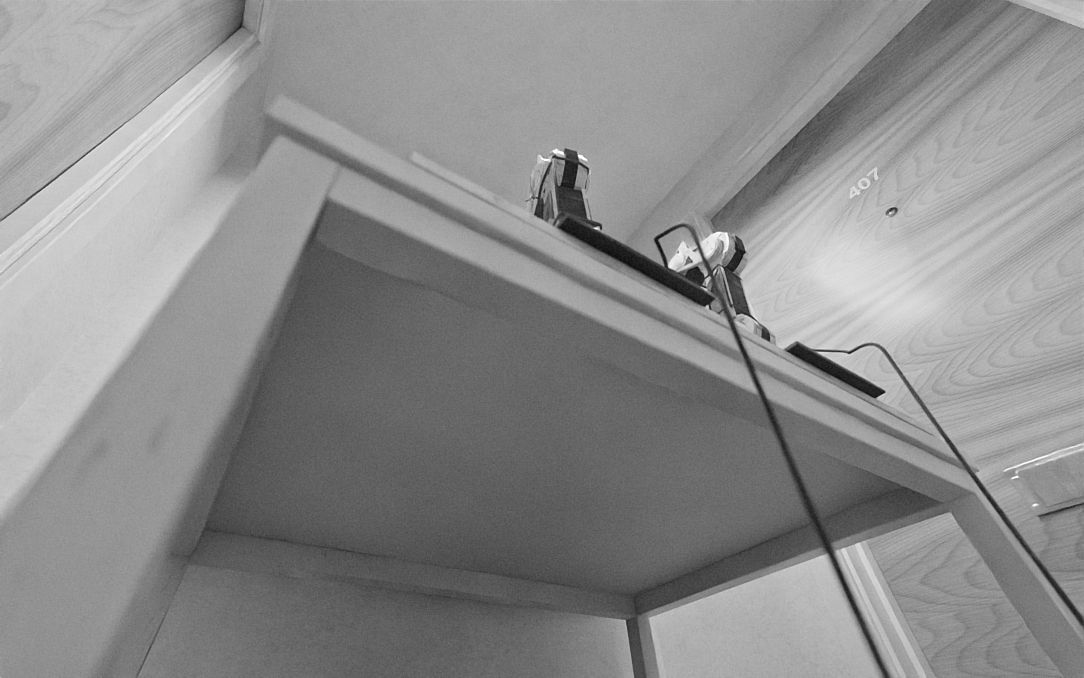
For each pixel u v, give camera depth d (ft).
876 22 4.647
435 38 5.210
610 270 1.476
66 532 0.510
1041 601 1.999
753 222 5.463
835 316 4.232
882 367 3.759
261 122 5.615
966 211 3.643
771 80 5.636
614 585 3.523
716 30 5.279
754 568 3.009
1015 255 3.303
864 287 4.097
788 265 4.847
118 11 2.636
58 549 0.500
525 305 1.280
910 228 3.942
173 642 2.694
